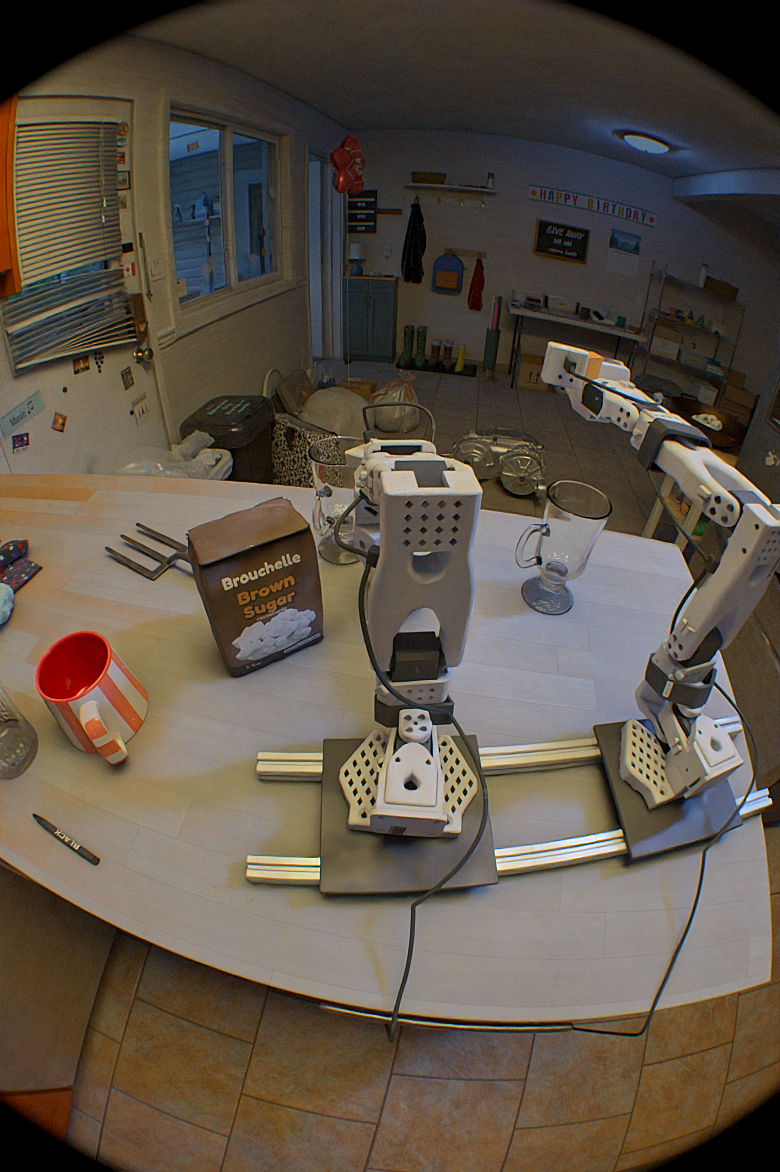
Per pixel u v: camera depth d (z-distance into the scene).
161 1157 0.407
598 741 0.402
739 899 0.291
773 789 0.915
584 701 0.463
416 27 0.756
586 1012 0.244
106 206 0.972
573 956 0.282
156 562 0.603
